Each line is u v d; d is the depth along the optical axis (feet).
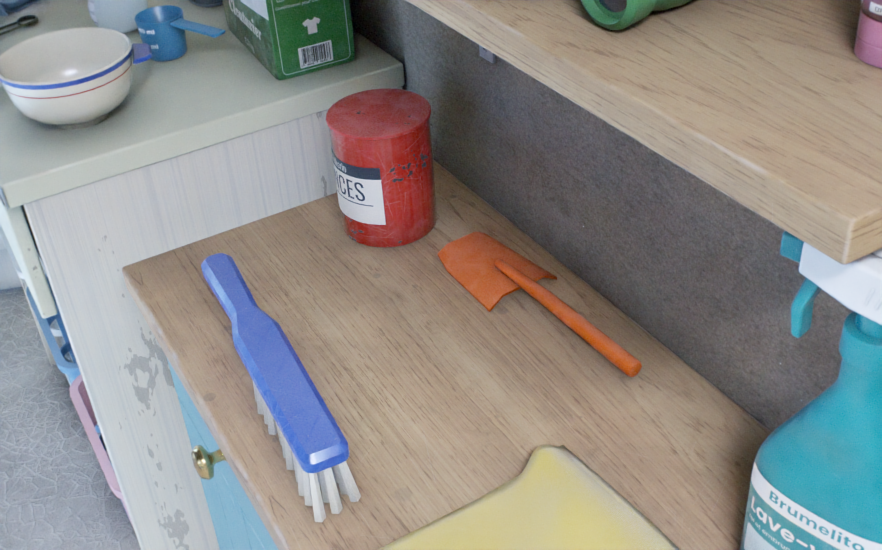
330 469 2.484
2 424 6.664
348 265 3.404
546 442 2.695
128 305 3.792
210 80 3.868
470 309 3.170
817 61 1.674
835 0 1.869
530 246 3.421
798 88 1.603
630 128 1.649
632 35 1.806
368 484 2.619
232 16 4.122
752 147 1.468
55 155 3.470
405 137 3.255
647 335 3.014
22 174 3.379
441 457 2.678
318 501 2.497
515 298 3.199
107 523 5.926
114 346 3.845
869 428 1.909
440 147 3.858
